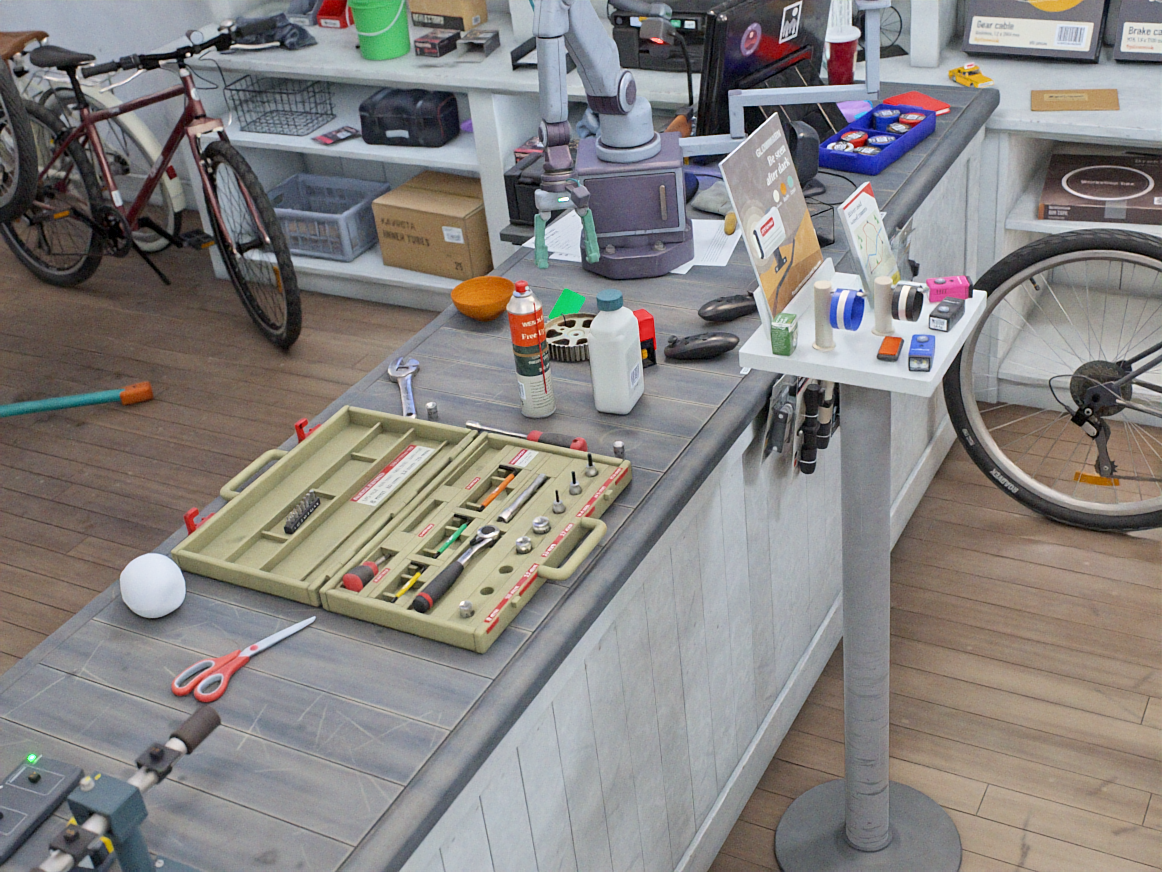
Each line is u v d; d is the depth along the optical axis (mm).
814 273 2254
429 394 2565
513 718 1883
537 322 2370
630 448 2350
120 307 5099
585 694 2157
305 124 4774
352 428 2481
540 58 2501
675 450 2332
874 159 3150
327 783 1784
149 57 4373
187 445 4254
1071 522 3490
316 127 4853
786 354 2099
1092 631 3186
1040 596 3302
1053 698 3026
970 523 3557
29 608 3658
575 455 2285
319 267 4967
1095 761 2868
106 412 4471
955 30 4075
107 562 3792
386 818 1728
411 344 2730
